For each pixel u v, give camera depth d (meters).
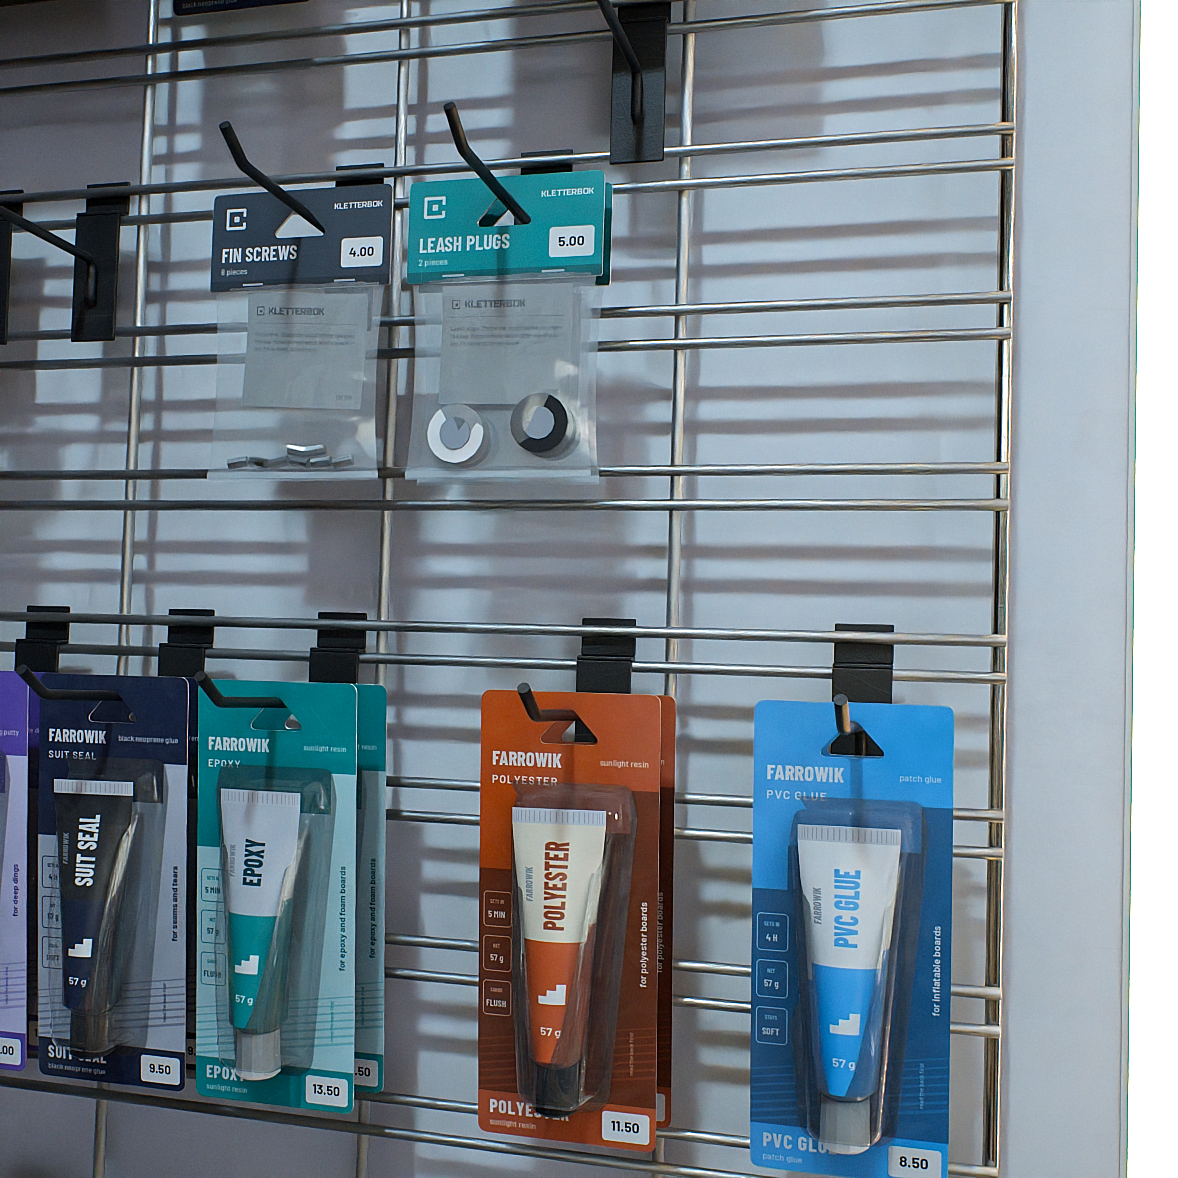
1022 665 0.607
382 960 0.620
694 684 0.646
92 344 0.745
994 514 0.584
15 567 0.750
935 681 0.582
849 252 0.637
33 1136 0.728
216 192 0.729
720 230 0.654
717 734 0.642
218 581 0.716
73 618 0.695
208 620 0.674
